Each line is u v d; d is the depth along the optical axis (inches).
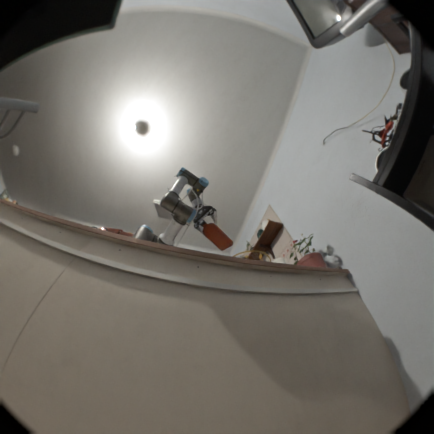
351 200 26.41
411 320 8.78
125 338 9.85
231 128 65.60
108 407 4.83
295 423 5.31
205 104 59.07
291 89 52.05
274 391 8.11
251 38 39.33
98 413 4.11
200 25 36.14
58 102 49.55
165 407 6.18
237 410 6.70
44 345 6.09
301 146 48.73
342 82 26.32
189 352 10.41
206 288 16.71
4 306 5.88
